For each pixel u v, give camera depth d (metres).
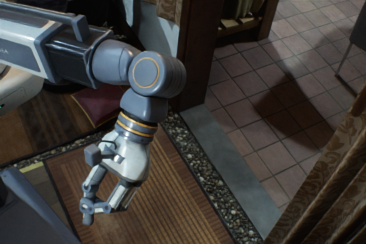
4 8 0.734
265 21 2.603
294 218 1.560
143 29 2.379
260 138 2.275
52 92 2.344
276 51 2.679
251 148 2.232
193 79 2.169
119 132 0.640
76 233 1.882
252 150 2.225
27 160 2.091
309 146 2.267
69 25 0.713
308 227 1.400
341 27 2.888
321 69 2.619
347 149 1.183
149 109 0.619
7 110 0.985
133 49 0.653
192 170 2.125
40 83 1.027
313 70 2.608
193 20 1.846
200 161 2.169
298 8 2.967
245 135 2.279
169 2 1.910
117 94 2.265
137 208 1.980
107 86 2.279
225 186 2.098
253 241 1.936
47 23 0.716
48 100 2.309
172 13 1.947
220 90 2.449
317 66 2.632
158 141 2.208
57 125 2.218
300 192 1.417
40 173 2.050
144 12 2.280
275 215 2.013
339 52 2.730
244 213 2.019
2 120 2.208
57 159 2.099
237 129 2.299
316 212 1.293
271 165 2.179
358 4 3.077
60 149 2.144
